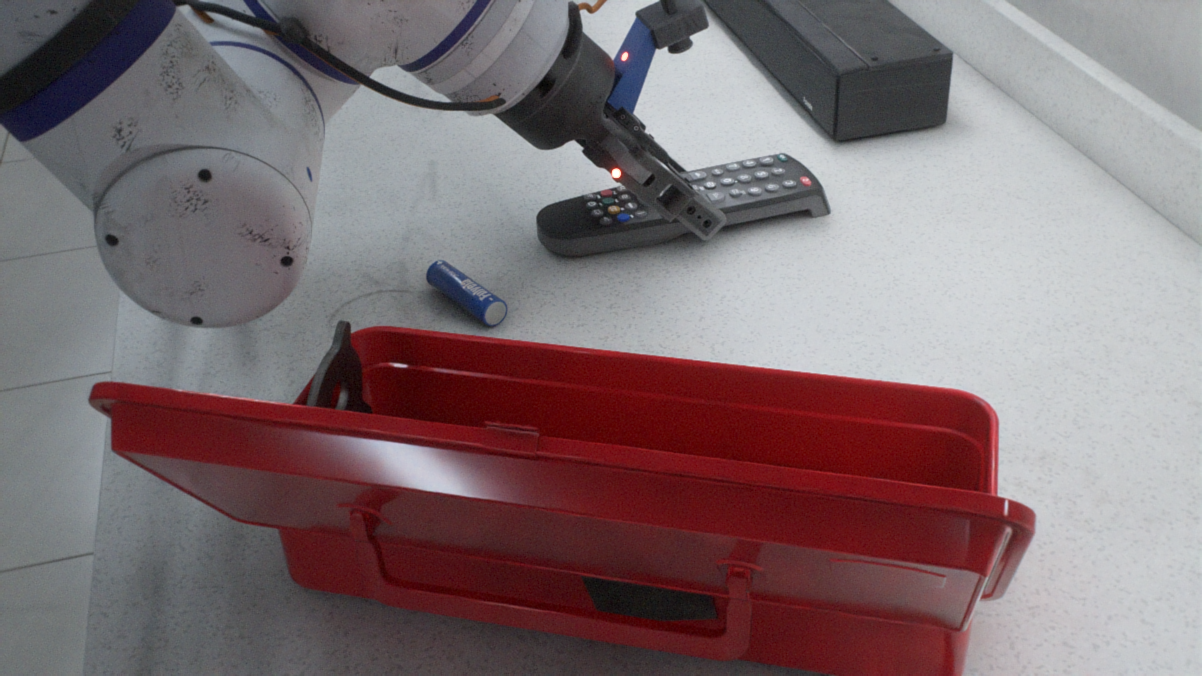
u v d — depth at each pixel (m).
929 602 0.460
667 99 1.074
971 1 1.077
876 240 0.873
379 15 0.729
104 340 2.282
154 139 0.600
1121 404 0.717
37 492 1.951
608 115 0.816
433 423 0.438
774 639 0.562
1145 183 0.891
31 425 2.088
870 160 0.968
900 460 0.644
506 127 1.045
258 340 0.810
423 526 0.504
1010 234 0.871
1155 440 0.691
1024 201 0.906
